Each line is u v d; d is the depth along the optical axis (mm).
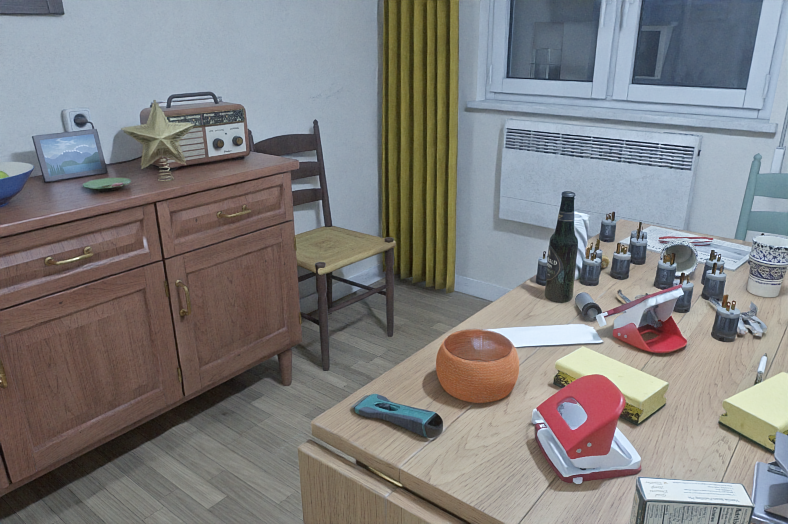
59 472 1908
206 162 2036
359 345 2669
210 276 1900
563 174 2575
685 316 1223
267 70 2480
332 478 857
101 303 1639
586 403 794
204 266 1870
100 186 1706
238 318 2023
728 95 2241
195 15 2180
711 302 1251
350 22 2785
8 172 1630
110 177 1835
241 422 2148
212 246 1877
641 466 796
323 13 2647
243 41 2361
